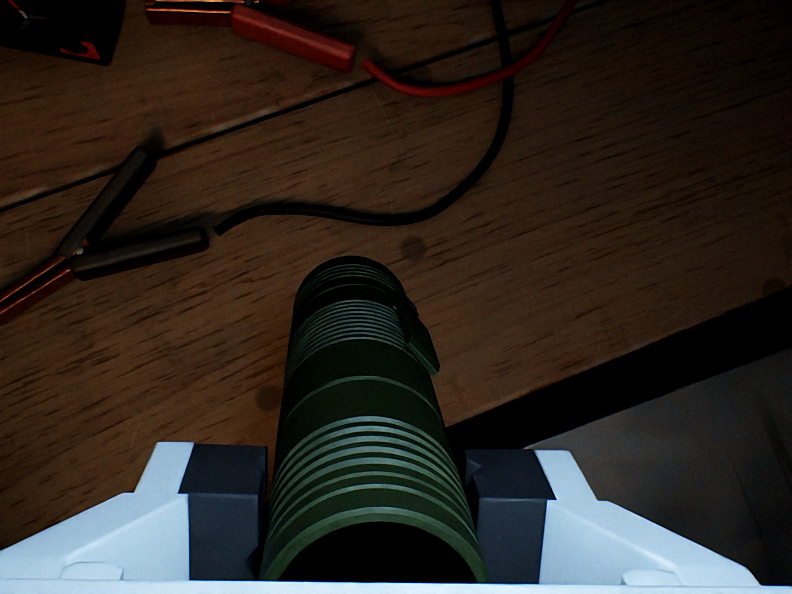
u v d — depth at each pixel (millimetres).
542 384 408
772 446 576
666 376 1112
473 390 404
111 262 381
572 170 425
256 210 400
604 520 107
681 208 427
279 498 111
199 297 400
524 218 419
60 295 394
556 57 433
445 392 403
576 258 418
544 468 121
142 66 414
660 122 433
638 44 438
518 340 409
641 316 416
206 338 397
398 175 417
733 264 424
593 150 427
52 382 388
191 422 391
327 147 416
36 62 410
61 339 391
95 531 99
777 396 581
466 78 427
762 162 434
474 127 424
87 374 390
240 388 395
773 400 581
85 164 405
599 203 423
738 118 437
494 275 413
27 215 398
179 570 110
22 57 410
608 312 415
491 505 113
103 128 408
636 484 564
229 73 418
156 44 417
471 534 102
